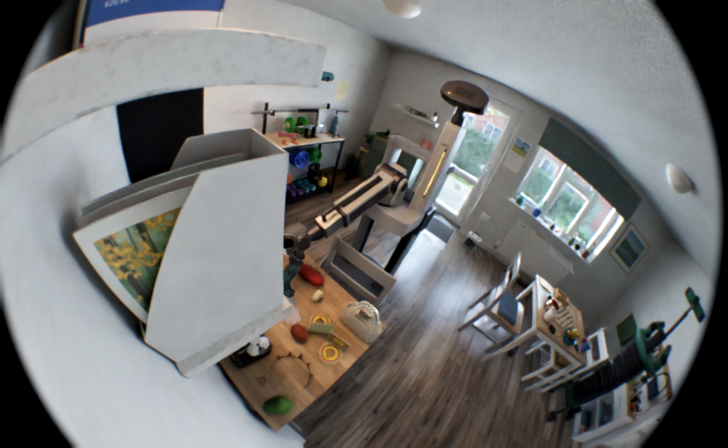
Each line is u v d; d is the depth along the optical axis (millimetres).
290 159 2447
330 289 949
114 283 107
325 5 1247
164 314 162
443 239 2817
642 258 977
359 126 3299
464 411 1032
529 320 1904
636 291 976
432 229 2943
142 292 142
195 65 77
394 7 921
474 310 1921
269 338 681
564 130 1586
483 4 564
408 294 1932
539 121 1829
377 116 3357
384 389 1162
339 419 928
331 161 3299
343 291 959
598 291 1637
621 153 860
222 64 90
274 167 197
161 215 137
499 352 1261
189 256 166
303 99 2191
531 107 1832
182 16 79
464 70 2204
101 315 81
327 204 2761
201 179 141
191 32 61
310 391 562
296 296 869
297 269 824
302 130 2311
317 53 135
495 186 2540
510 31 684
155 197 127
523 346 1582
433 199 1147
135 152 366
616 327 1061
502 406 1033
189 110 454
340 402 1031
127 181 356
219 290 224
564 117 1487
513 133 2237
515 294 2247
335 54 2063
